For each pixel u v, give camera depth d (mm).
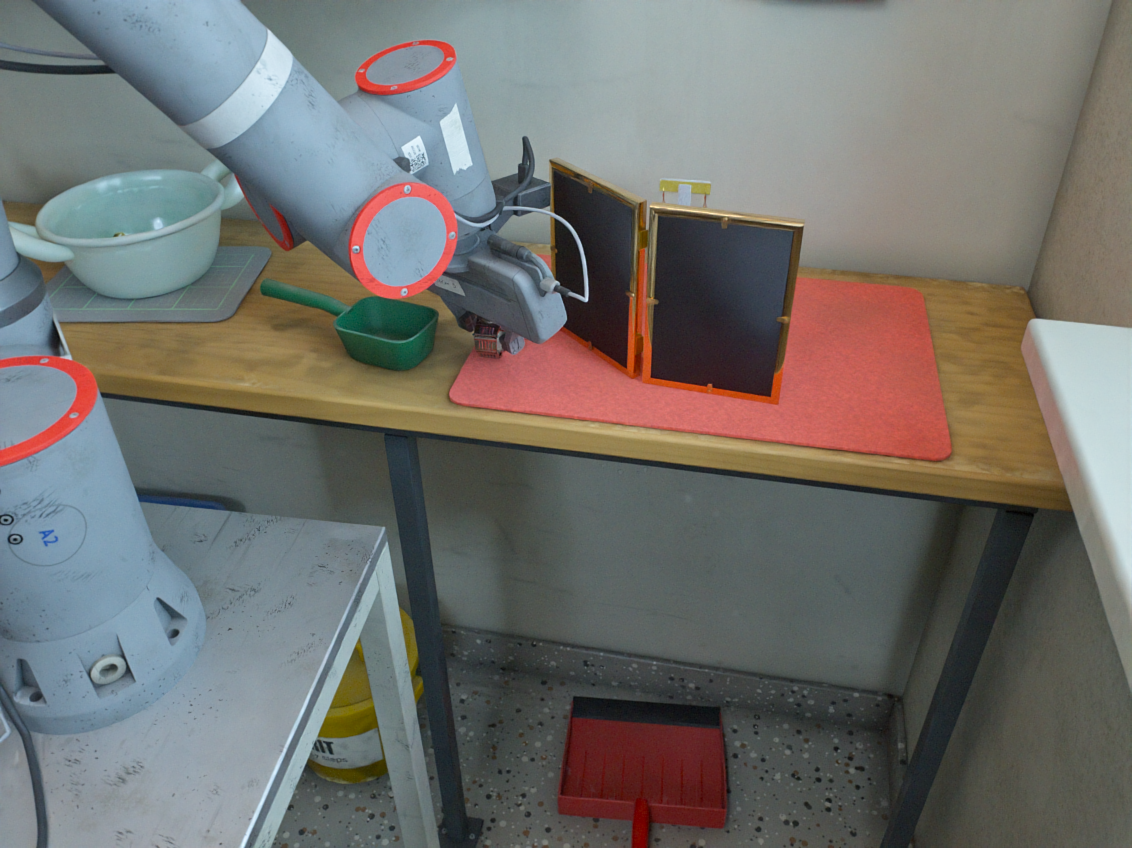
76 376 579
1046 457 804
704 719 1529
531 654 1584
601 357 927
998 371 912
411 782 945
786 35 955
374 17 1032
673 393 879
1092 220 871
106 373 927
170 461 1514
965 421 847
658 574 1431
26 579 557
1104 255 831
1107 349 663
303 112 549
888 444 813
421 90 697
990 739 997
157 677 632
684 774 1450
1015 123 957
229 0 508
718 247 791
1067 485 579
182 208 1128
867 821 1386
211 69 504
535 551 1458
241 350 956
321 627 691
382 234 609
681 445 830
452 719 1220
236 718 627
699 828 1382
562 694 1579
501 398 875
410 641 1413
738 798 1420
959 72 940
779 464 820
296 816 1401
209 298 1037
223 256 1121
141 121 1166
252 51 517
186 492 1549
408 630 1431
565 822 1392
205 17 492
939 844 1145
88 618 592
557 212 896
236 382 909
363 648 831
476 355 935
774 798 1419
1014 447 815
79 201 1077
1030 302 1040
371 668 846
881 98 971
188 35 488
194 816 569
